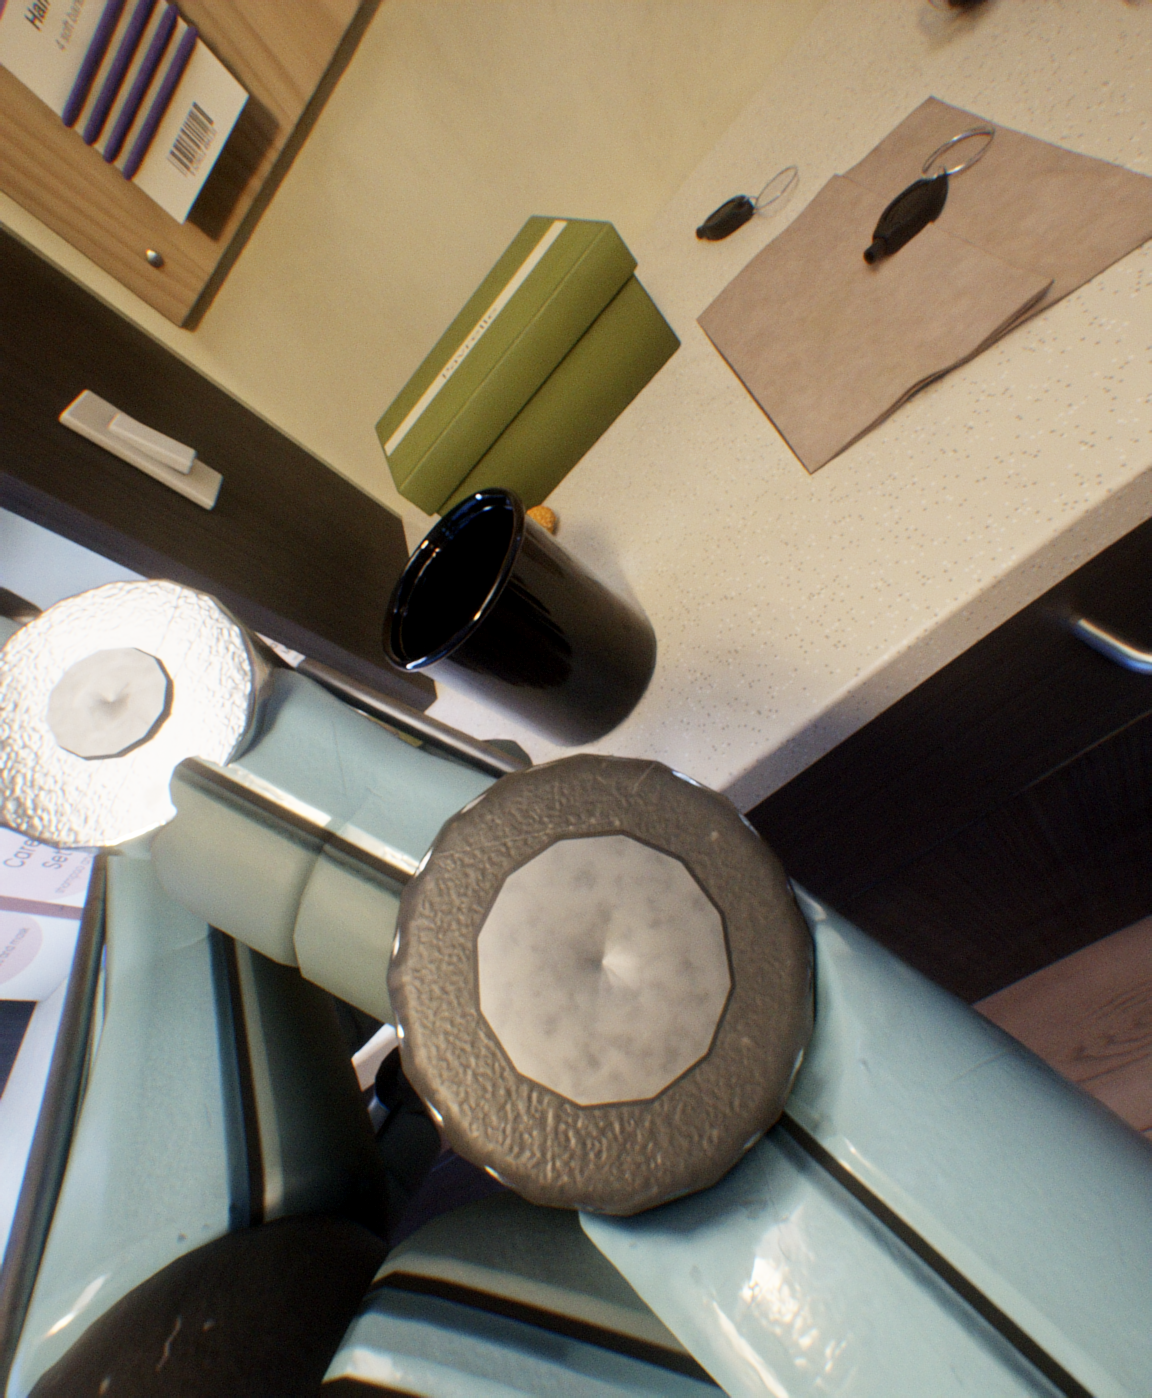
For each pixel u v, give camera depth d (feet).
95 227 1.350
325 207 1.466
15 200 1.298
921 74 1.124
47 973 2.398
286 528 1.364
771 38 1.503
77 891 2.125
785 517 0.904
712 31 1.464
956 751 0.982
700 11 1.437
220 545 1.128
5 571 1.759
